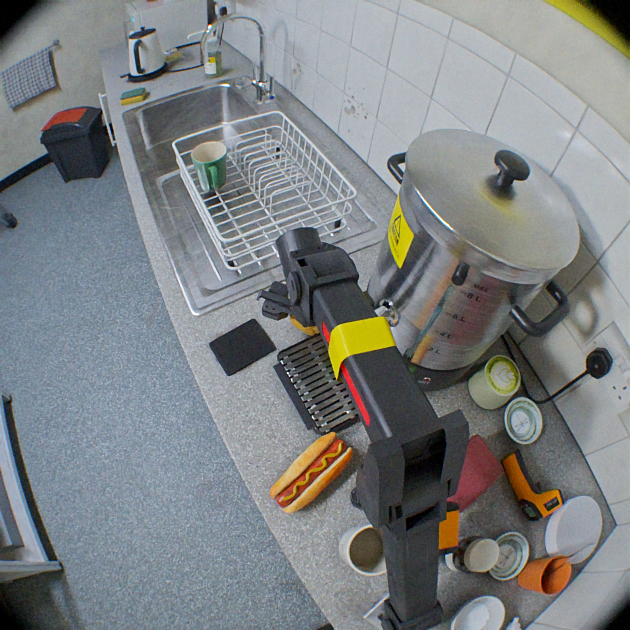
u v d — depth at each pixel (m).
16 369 1.533
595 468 0.613
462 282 0.392
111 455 1.415
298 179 0.955
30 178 2.230
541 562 0.481
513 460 0.613
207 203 0.894
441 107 0.665
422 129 0.750
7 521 0.990
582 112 0.394
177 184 0.922
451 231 0.370
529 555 0.544
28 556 0.993
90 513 1.275
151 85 1.214
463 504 0.530
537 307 0.668
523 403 0.684
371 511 0.327
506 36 0.437
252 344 0.716
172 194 0.905
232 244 0.837
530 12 0.362
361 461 0.632
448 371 0.603
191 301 0.751
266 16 1.047
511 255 0.357
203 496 1.385
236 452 0.624
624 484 0.531
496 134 0.579
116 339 1.674
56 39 1.519
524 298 0.420
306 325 0.607
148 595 1.140
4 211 1.866
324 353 0.721
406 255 0.466
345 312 0.390
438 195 0.384
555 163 0.494
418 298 0.487
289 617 1.164
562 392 0.670
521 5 0.366
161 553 1.244
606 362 0.490
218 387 0.676
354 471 0.623
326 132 1.067
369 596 0.514
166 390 1.583
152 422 1.509
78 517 1.255
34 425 1.417
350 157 1.012
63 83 1.855
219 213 0.846
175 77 1.246
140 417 1.513
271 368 0.702
